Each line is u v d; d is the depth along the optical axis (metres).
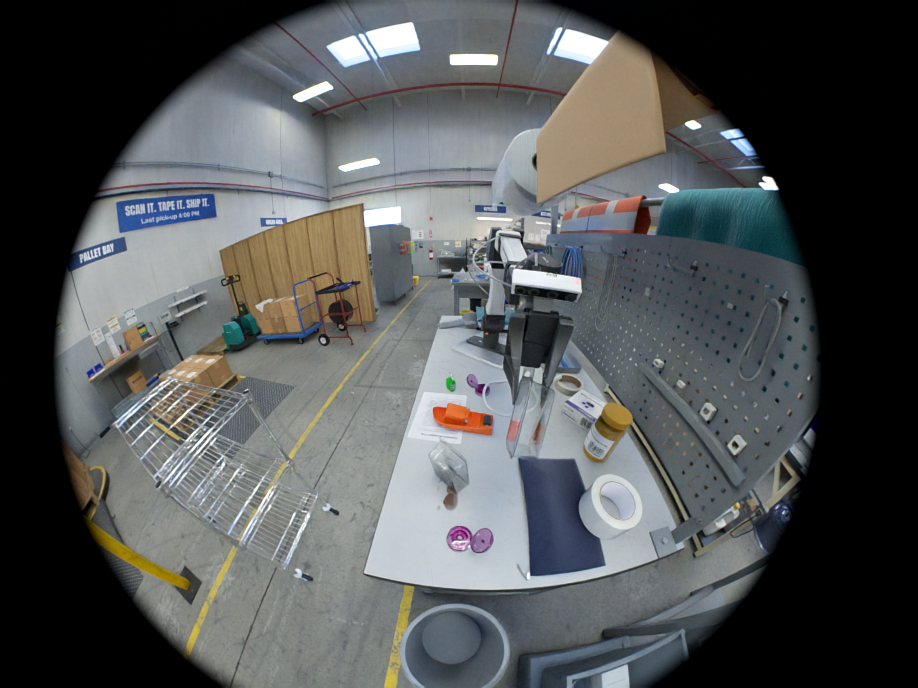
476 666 0.363
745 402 0.126
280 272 3.631
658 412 0.317
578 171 0.238
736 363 0.146
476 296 2.445
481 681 0.257
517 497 0.359
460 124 5.239
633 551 0.219
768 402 0.088
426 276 8.695
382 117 5.188
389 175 6.558
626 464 0.376
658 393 0.322
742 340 0.134
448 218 7.360
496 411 0.558
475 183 6.396
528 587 0.220
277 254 3.430
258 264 3.551
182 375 1.623
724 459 0.141
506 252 0.458
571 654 0.286
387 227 3.958
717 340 0.181
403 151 6.016
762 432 0.091
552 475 0.380
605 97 0.107
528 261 0.306
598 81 0.097
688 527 0.181
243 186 3.266
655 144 0.085
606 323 0.522
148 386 1.853
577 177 0.247
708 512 0.147
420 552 0.283
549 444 0.460
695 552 0.514
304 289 3.797
